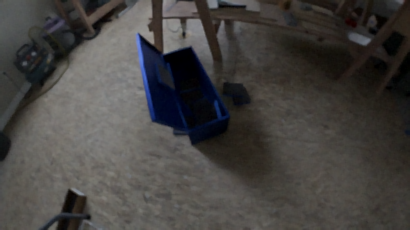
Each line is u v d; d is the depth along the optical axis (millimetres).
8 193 513
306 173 637
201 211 582
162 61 794
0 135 631
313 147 706
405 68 642
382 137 674
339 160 647
